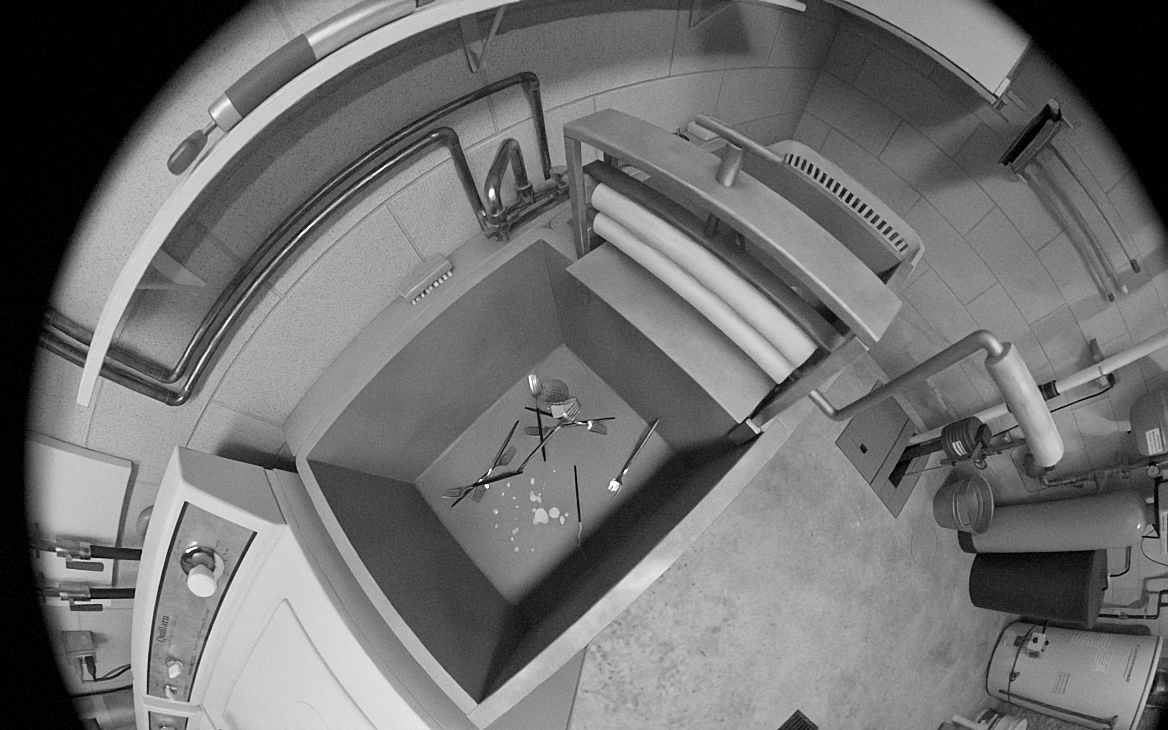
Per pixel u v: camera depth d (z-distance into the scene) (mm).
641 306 412
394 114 225
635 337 533
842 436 1349
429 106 247
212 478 246
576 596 590
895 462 1337
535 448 778
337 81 130
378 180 294
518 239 498
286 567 345
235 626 319
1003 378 136
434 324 478
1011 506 982
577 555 740
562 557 739
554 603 720
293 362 394
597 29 249
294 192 210
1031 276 479
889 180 713
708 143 565
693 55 369
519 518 751
